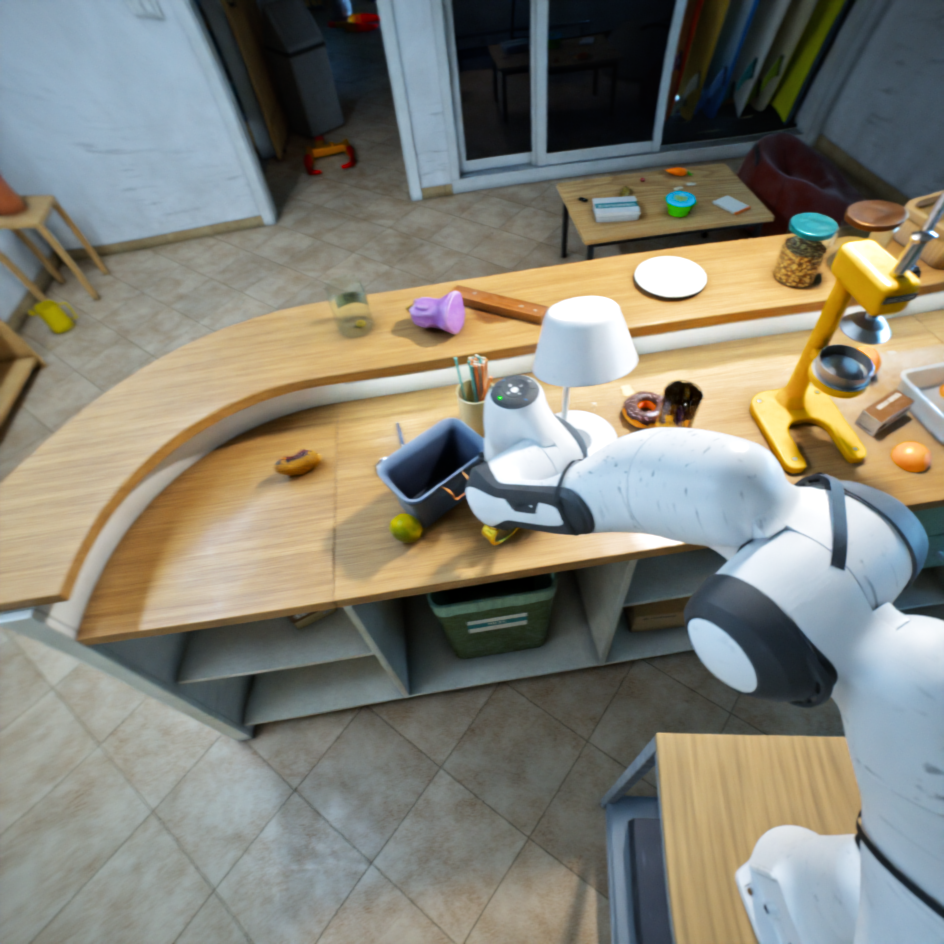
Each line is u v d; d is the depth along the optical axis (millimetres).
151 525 1236
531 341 1270
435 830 1612
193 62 3051
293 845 1613
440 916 1483
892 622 399
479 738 1756
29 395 2963
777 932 724
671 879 769
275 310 3208
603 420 1286
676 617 1732
